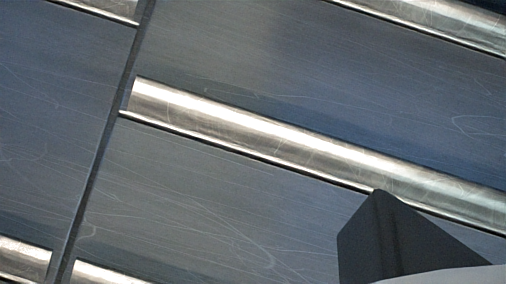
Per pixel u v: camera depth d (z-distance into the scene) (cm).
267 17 155.5
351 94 153.6
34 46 149.6
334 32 156.2
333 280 145.2
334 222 147.6
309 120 151.6
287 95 152.3
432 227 10.1
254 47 153.8
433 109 154.6
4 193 142.9
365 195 149.4
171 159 147.3
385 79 155.0
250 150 149.2
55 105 147.5
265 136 147.6
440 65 156.8
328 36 155.9
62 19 151.3
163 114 147.7
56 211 143.1
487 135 154.5
